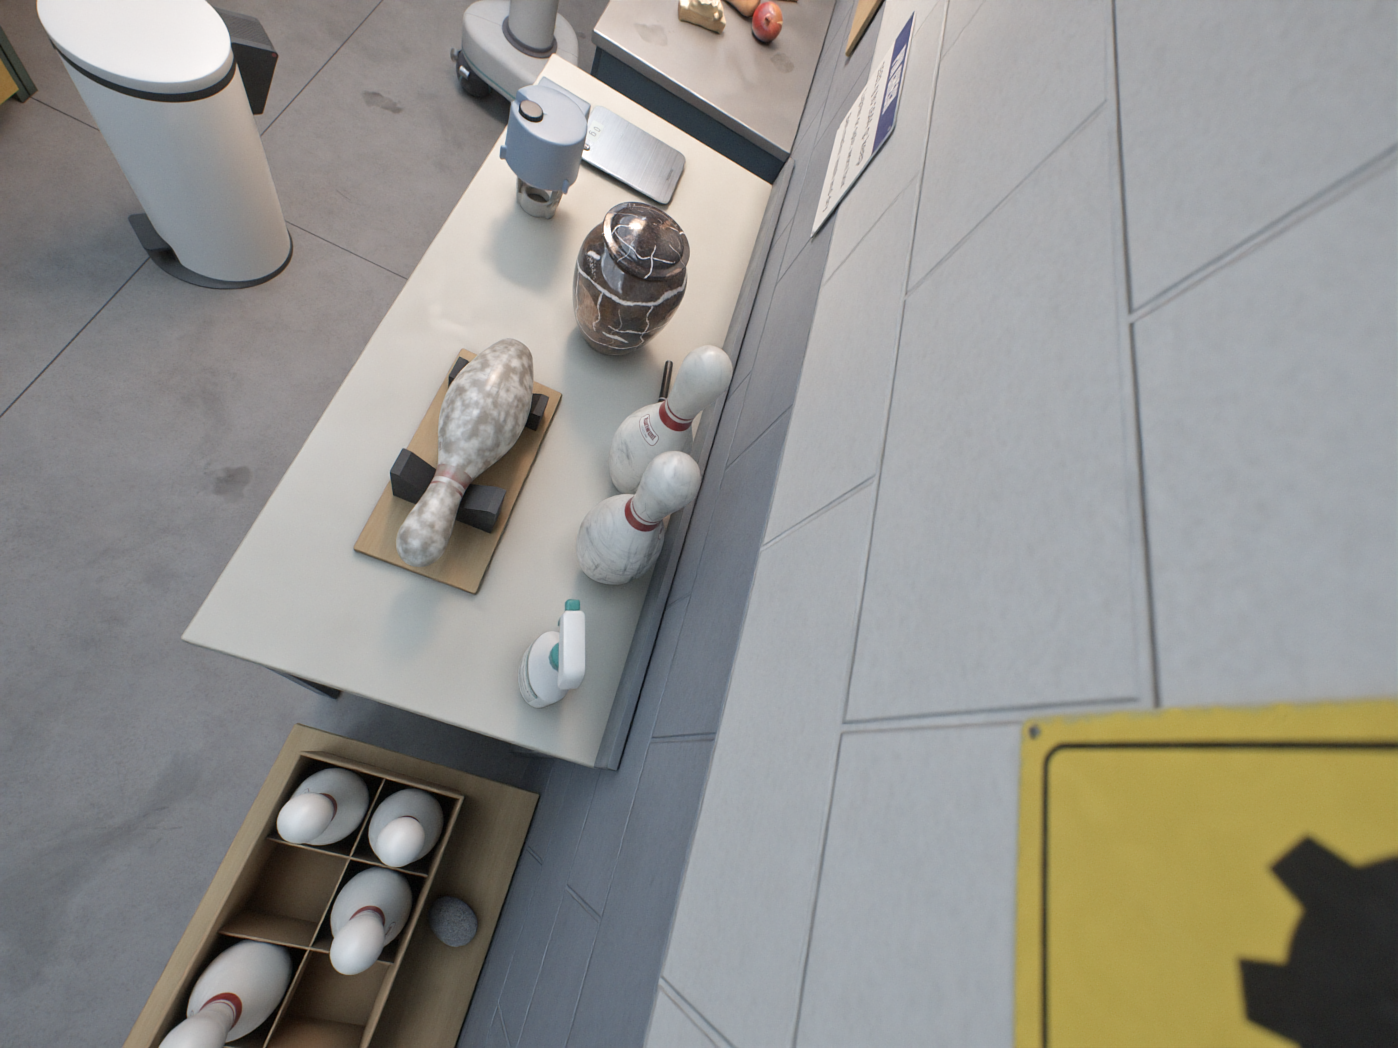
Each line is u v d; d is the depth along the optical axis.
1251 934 0.179
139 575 1.443
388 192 2.005
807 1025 0.331
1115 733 0.235
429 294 1.029
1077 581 0.282
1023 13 0.574
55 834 1.262
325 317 1.798
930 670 0.350
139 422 1.538
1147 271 0.314
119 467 1.493
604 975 0.612
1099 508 0.286
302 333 1.759
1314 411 0.219
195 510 1.525
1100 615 0.264
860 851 0.345
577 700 0.918
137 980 1.243
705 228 1.325
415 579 0.883
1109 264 0.341
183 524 1.506
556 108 0.996
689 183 1.349
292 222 1.850
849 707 0.408
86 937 1.235
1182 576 0.238
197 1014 0.756
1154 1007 0.193
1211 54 0.333
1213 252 0.283
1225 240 0.279
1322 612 0.195
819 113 1.362
